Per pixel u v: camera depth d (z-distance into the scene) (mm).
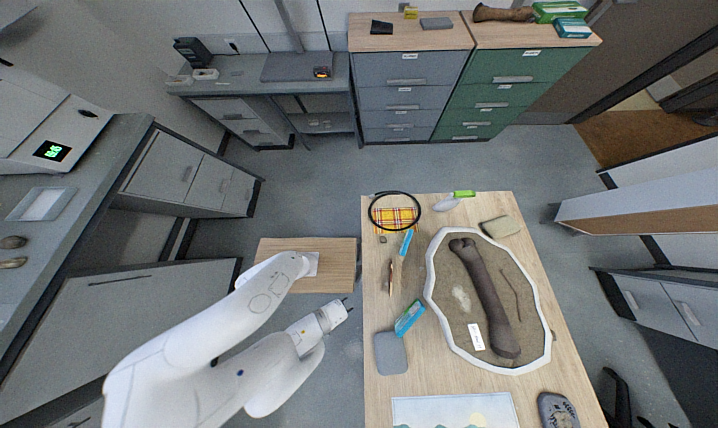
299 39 1121
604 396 1050
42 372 534
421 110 1334
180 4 965
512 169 1708
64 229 582
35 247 558
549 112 1752
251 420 1015
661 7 964
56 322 562
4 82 546
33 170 626
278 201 1580
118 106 1077
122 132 756
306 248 645
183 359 166
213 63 1155
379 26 931
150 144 838
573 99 1590
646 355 1128
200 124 1579
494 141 1852
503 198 728
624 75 1356
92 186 648
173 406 154
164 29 1072
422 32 932
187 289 942
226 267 1185
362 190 1621
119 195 751
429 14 1012
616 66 1288
